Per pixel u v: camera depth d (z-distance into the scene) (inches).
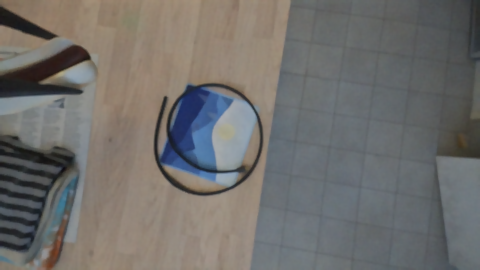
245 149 12.56
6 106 7.10
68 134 12.57
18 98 7.23
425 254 46.98
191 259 12.26
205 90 12.74
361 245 47.00
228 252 12.29
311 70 49.01
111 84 12.77
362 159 47.98
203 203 12.43
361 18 49.70
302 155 47.95
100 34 12.93
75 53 7.89
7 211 10.95
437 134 48.38
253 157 12.59
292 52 49.21
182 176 12.51
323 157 47.96
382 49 49.34
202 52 12.91
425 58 49.31
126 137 12.61
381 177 47.80
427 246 47.09
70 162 12.19
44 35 7.73
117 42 12.91
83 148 12.53
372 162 47.96
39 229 11.25
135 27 12.96
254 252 46.77
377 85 48.89
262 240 46.91
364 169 47.87
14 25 6.91
